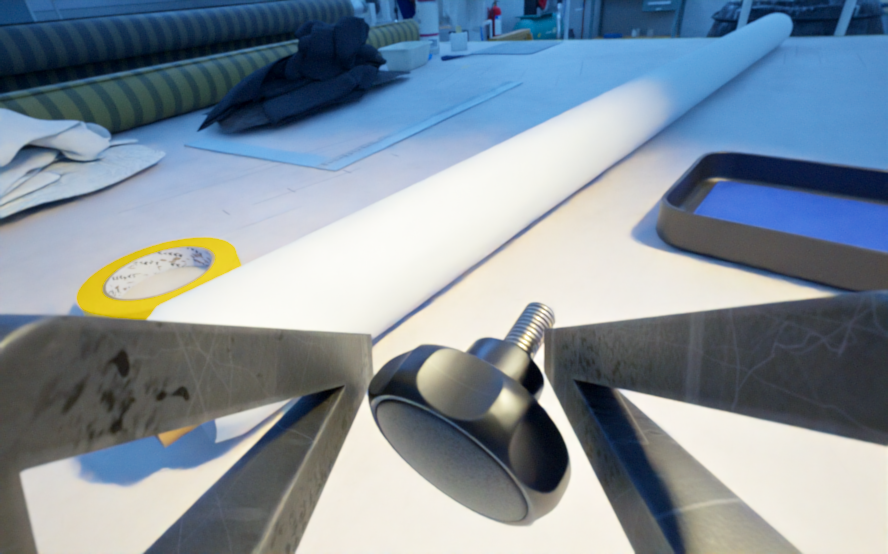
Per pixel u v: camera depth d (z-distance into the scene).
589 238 0.402
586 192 0.487
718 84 0.739
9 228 0.520
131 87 0.875
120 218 0.521
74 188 0.576
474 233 0.323
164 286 0.386
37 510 0.218
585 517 0.196
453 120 0.787
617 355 0.064
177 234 0.473
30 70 1.073
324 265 0.252
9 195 0.533
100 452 0.244
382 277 0.268
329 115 0.890
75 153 0.629
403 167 0.599
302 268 0.246
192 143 0.773
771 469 0.209
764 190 0.438
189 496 0.219
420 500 0.208
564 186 0.411
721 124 0.656
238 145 0.740
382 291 0.268
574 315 0.313
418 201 0.307
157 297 0.335
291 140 0.754
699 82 0.659
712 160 0.466
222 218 0.500
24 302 0.381
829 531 0.184
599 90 0.902
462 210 0.318
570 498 0.204
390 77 1.091
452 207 0.315
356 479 0.220
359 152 0.659
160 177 0.638
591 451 0.075
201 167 0.664
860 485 0.199
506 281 0.355
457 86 1.046
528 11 5.620
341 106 0.953
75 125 0.649
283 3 1.572
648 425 0.071
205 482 0.224
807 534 0.184
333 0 1.738
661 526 0.055
